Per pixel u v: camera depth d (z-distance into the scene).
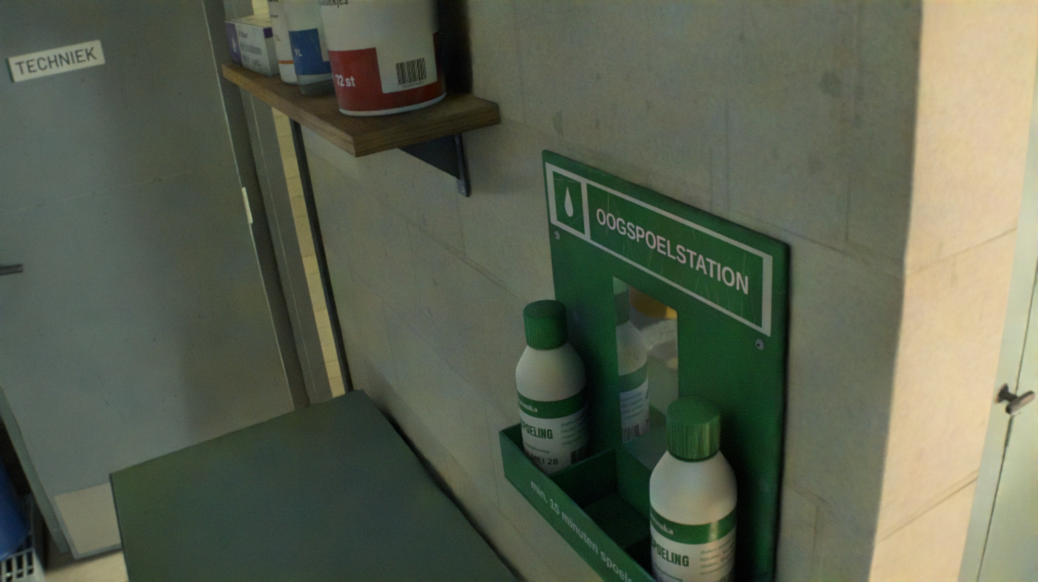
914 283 0.492
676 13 0.599
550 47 0.765
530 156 0.859
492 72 0.880
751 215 0.592
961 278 0.517
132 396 2.606
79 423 2.570
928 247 0.488
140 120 2.336
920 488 0.575
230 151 2.462
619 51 0.674
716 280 0.631
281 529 1.376
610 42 0.681
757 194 0.580
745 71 0.555
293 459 1.557
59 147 2.277
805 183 0.537
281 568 1.290
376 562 1.288
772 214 0.572
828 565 0.618
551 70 0.775
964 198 0.492
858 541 0.582
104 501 2.688
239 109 2.483
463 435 1.311
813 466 0.605
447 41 0.957
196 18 2.296
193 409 2.696
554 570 1.132
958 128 0.469
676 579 0.669
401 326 1.442
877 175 0.483
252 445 1.610
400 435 1.664
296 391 2.867
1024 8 0.468
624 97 0.687
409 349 1.439
